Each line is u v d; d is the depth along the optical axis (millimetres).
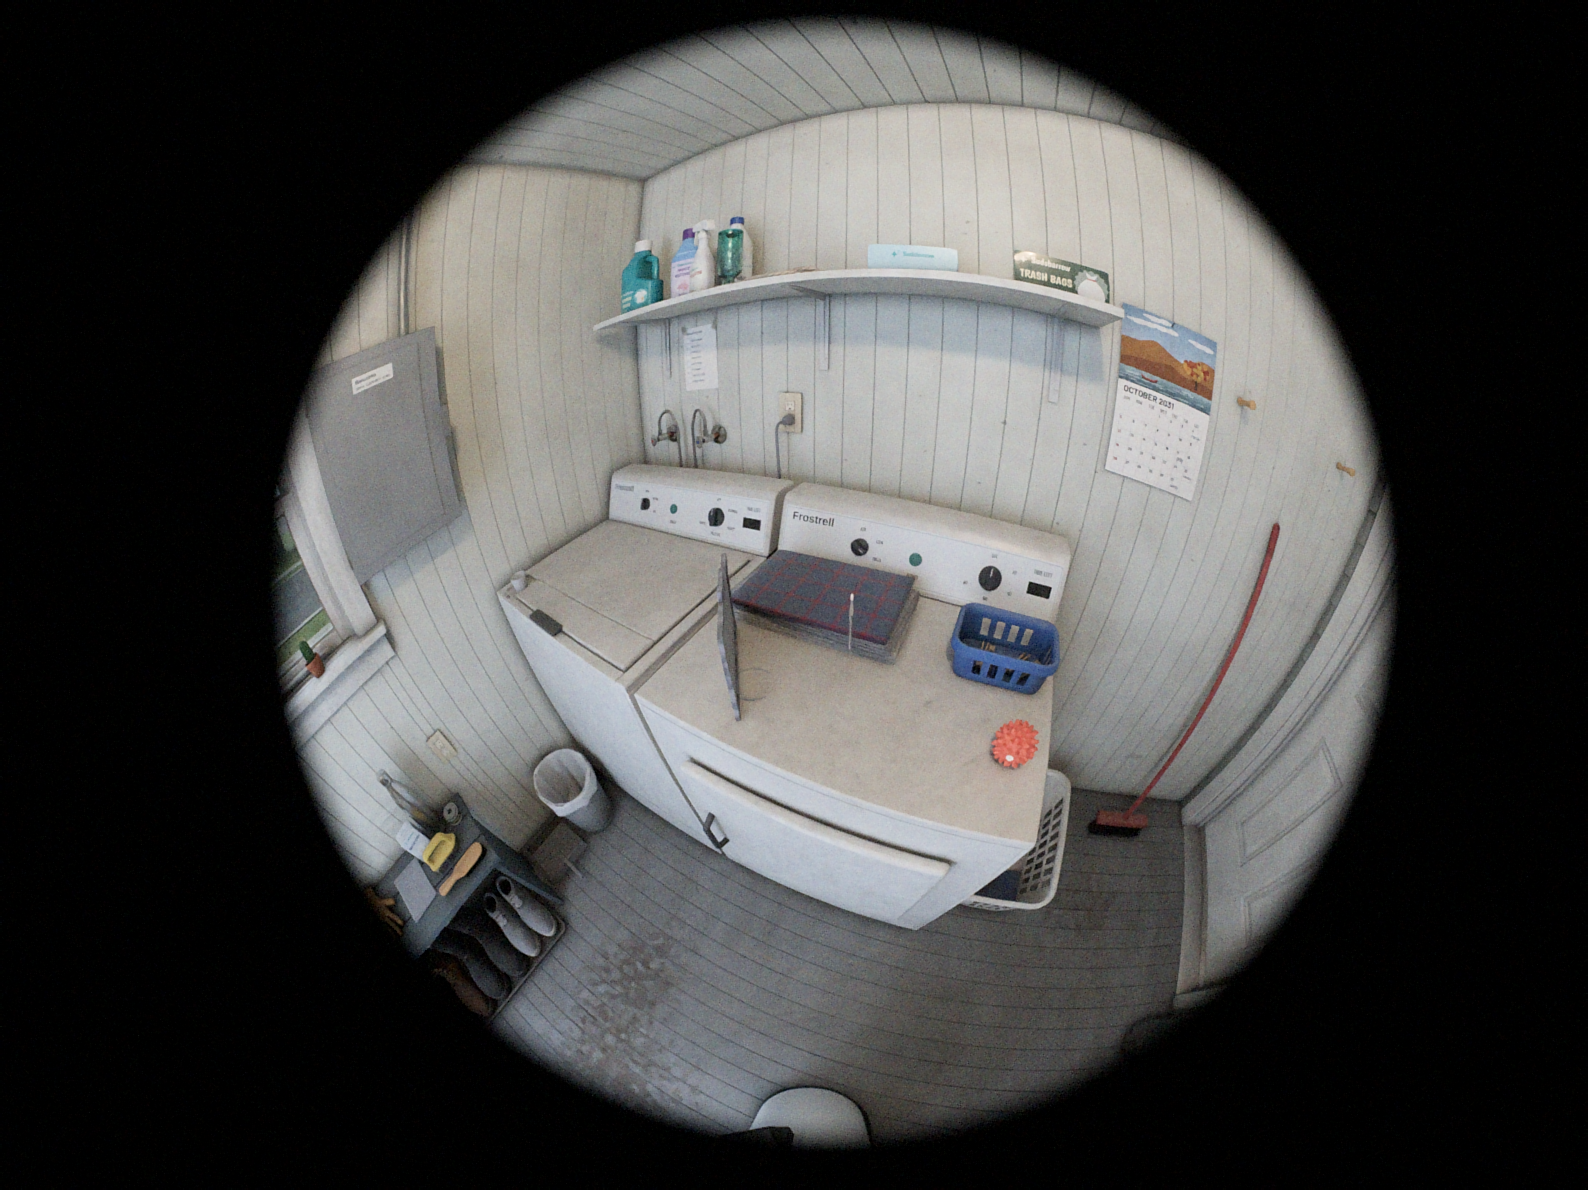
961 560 852
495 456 779
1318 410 319
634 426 1270
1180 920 613
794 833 576
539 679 1044
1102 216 435
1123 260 480
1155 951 555
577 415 1019
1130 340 585
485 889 702
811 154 588
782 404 1051
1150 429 667
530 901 713
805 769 535
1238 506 608
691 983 685
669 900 950
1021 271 529
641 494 1173
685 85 273
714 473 1132
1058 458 829
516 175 340
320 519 263
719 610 563
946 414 899
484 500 783
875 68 270
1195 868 774
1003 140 405
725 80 286
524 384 786
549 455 968
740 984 714
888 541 906
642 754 819
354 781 321
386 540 435
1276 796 538
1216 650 797
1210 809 878
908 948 848
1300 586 539
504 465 819
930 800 488
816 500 960
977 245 629
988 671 693
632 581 916
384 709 478
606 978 610
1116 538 846
